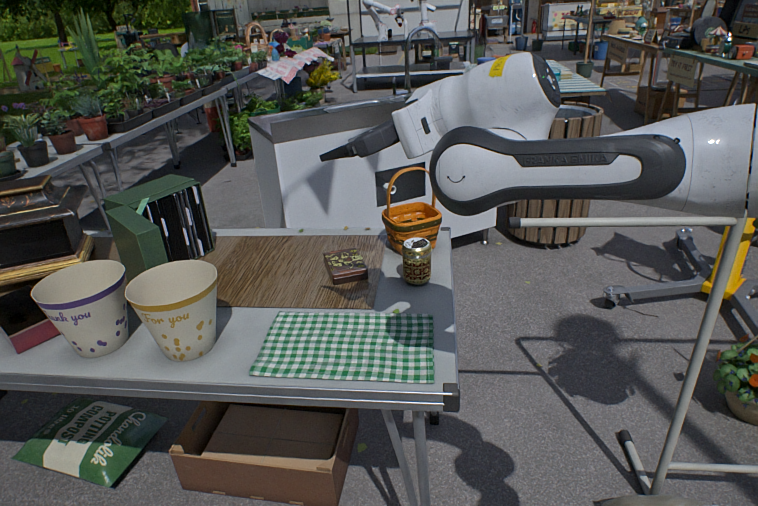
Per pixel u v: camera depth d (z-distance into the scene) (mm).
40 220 1181
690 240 2529
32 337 1034
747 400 1511
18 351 1020
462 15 8234
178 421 1791
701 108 4476
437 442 1628
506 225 2902
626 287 2184
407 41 2320
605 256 2646
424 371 887
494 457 1559
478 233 3004
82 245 1349
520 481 1475
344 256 1245
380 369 901
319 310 1094
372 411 1772
